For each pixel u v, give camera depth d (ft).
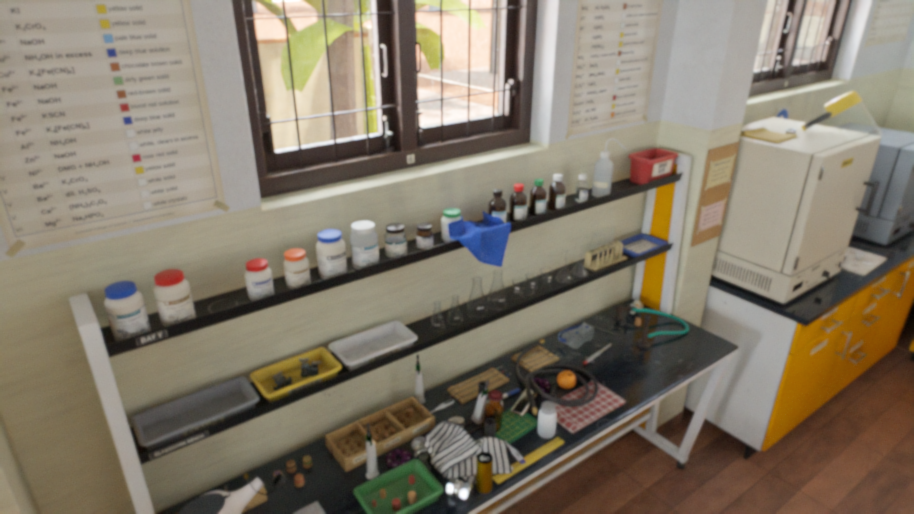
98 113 4.636
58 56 4.366
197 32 4.849
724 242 9.654
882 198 10.923
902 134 11.327
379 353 6.386
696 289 9.726
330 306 6.555
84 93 4.538
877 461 10.291
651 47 8.224
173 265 5.385
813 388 10.383
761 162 8.840
